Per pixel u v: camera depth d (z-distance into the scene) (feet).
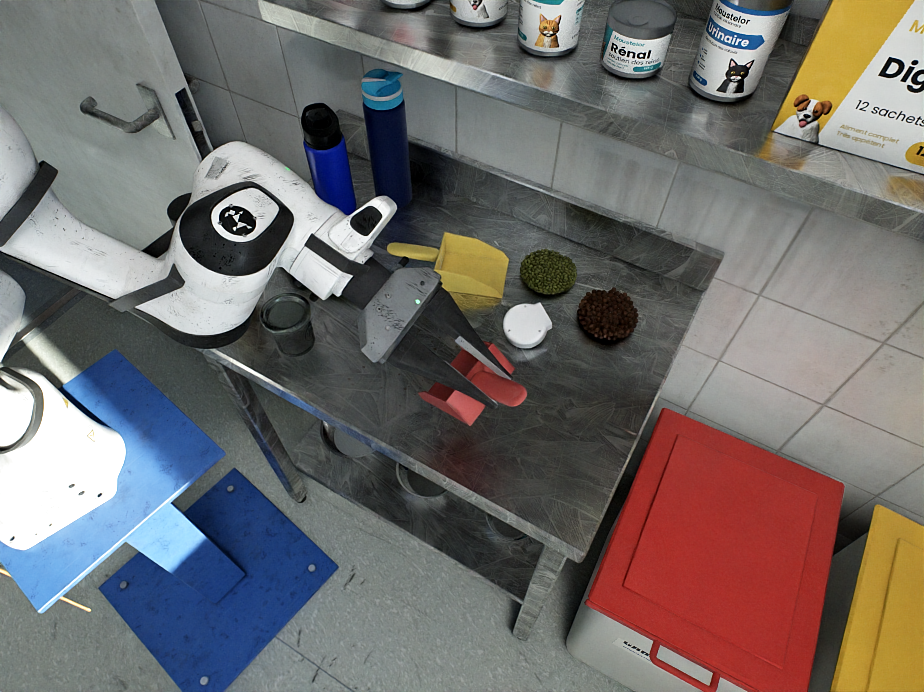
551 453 2.944
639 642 3.732
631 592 3.407
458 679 4.934
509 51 2.347
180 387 6.522
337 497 5.818
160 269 2.066
